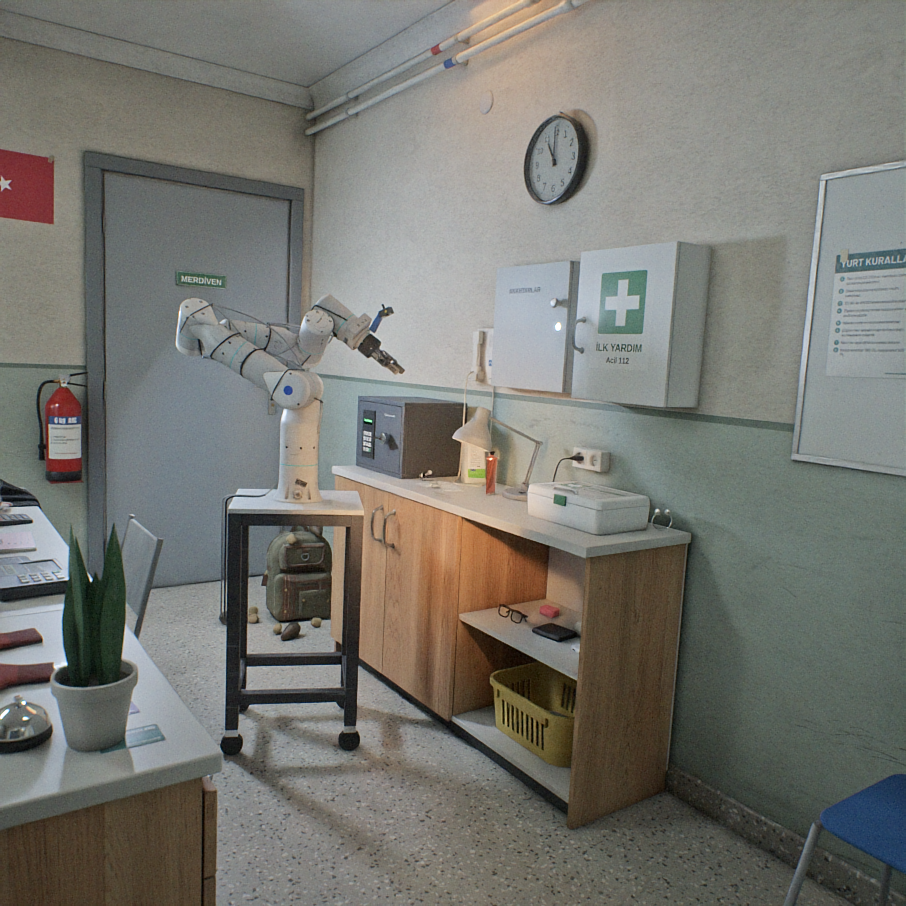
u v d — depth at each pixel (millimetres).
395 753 2586
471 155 3183
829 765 2010
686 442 2347
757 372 2144
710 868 2071
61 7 3361
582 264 2474
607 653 2199
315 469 2581
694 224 2299
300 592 3761
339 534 3303
